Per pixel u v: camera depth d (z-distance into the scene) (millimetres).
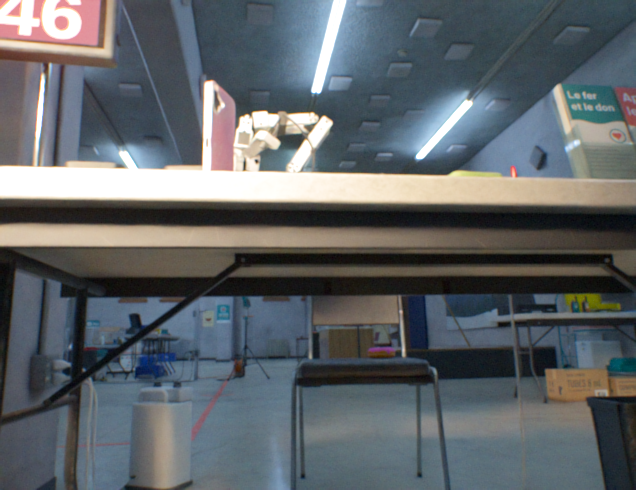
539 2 5513
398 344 13847
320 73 6692
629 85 5922
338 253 1016
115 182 628
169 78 5448
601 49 6396
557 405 4006
